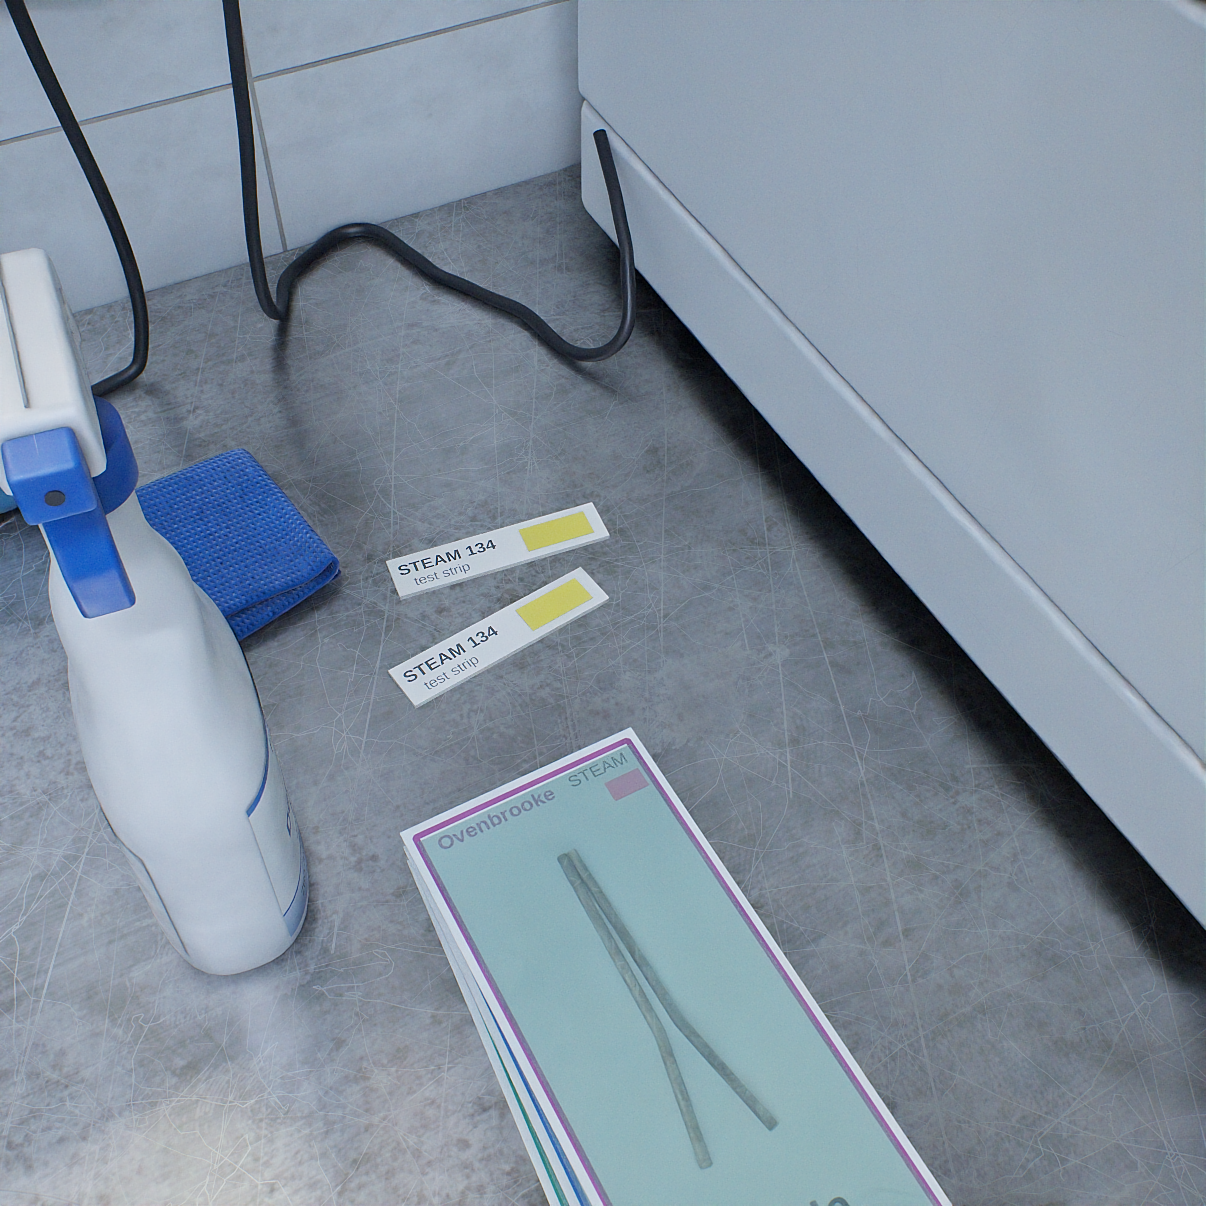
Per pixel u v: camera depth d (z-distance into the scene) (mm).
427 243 796
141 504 653
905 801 571
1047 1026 513
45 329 341
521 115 806
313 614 629
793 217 589
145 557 410
